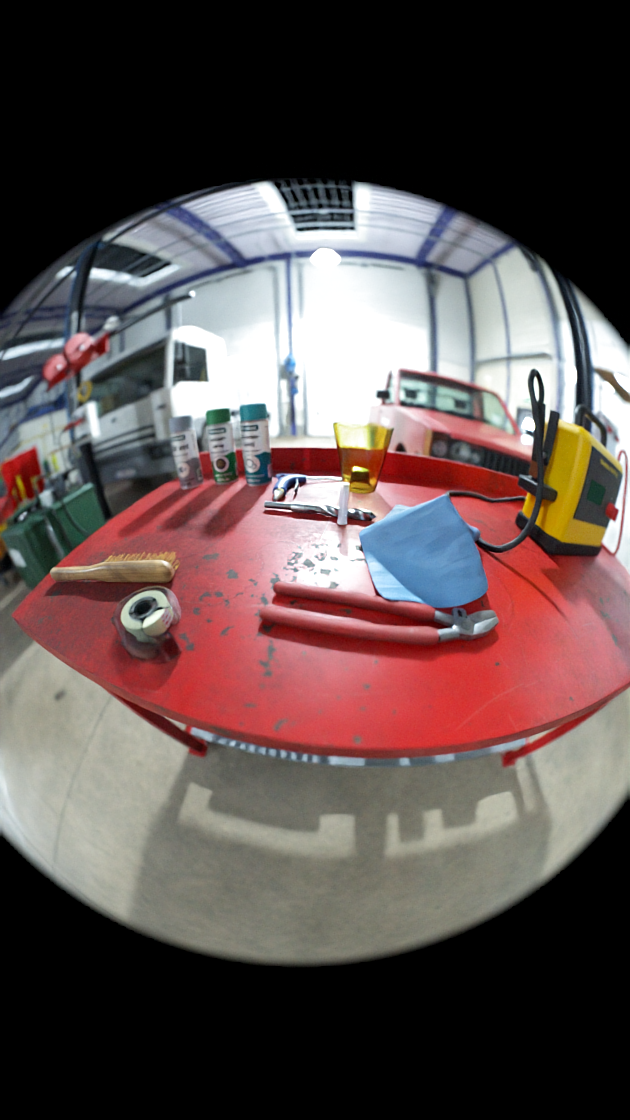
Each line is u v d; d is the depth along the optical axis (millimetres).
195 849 433
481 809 469
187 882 279
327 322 5178
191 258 2478
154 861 325
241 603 257
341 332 5369
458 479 597
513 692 148
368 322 4942
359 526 387
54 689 882
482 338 3833
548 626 196
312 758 671
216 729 165
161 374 3681
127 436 2822
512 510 484
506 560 307
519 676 159
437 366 5469
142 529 418
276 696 175
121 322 4527
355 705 166
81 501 1484
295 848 484
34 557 1103
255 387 7042
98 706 884
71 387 1520
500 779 549
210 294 4472
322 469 665
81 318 929
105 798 505
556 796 305
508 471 1148
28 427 3746
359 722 155
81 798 446
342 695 174
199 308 4876
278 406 7410
